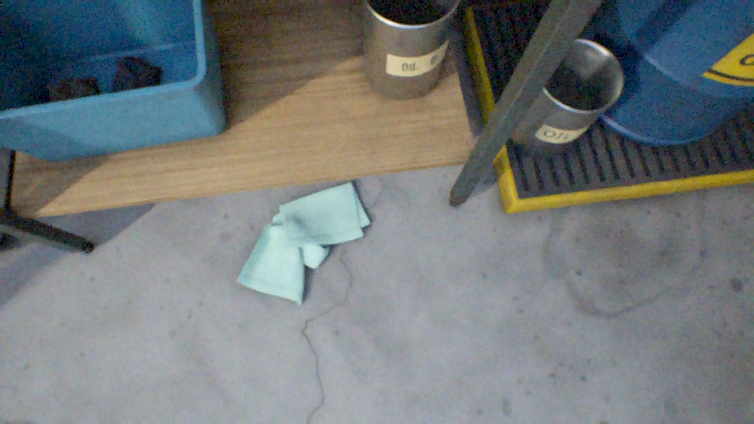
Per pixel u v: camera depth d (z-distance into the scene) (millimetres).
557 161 936
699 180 929
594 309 917
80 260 958
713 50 685
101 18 771
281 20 872
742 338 898
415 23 815
